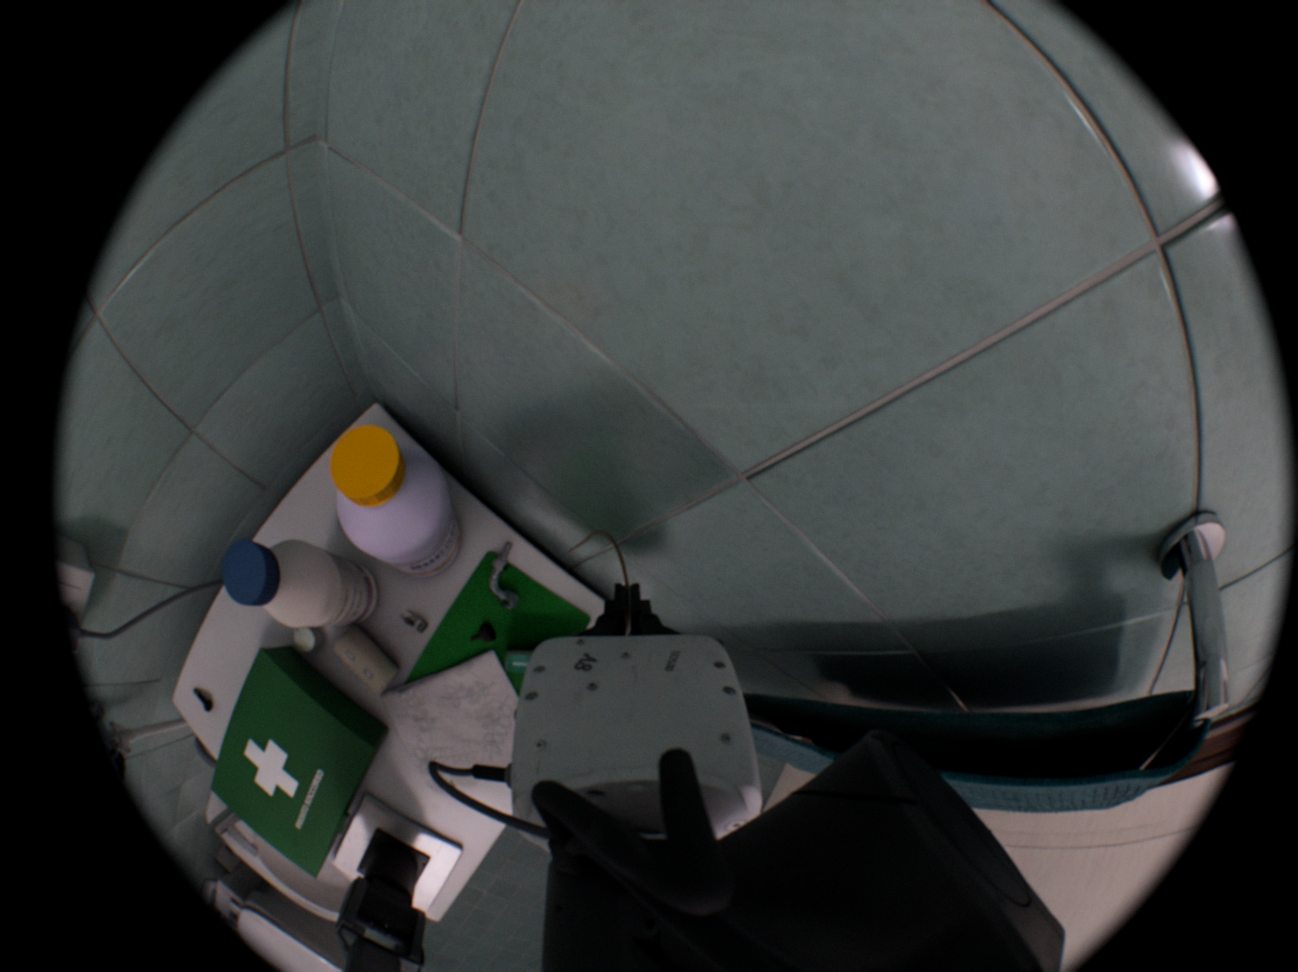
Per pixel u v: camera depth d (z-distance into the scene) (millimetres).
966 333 83
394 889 160
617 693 132
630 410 191
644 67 62
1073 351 62
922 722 174
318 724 215
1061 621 127
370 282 220
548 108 81
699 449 187
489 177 112
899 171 61
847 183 71
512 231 132
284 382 266
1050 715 103
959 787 136
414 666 349
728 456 180
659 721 118
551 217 120
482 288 170
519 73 69
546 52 61
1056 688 164
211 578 237
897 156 58
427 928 499
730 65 55
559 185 107
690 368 151
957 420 104
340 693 281
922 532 148
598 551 400
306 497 330
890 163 60
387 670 305
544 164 101
